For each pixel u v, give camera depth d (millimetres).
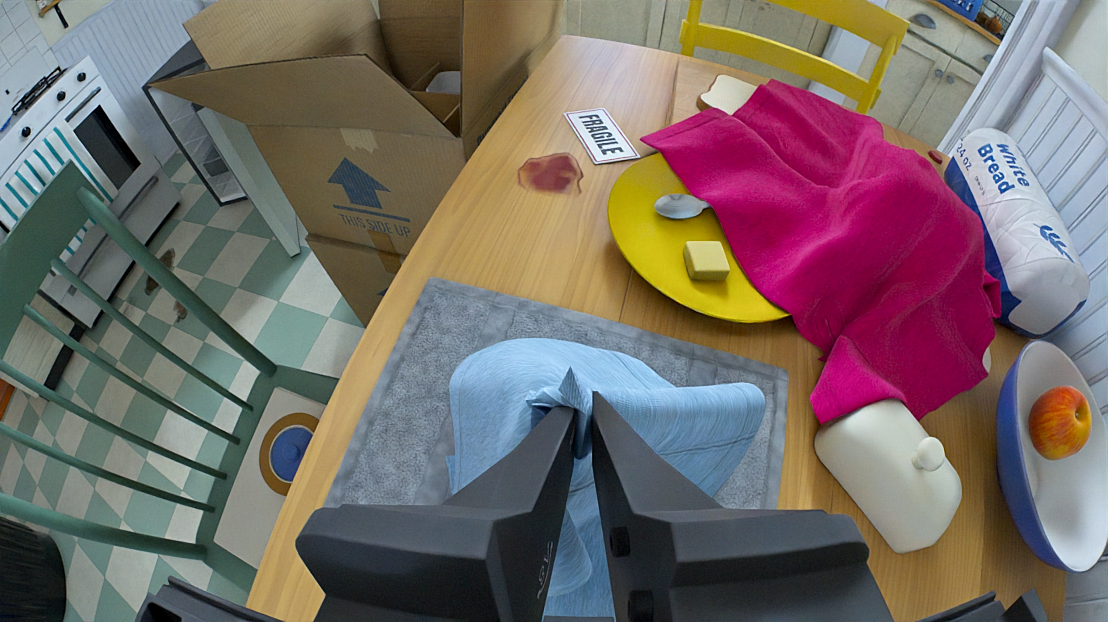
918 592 209
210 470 513
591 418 115
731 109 420
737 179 373
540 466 84
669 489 74
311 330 1188
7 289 213
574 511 158
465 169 408
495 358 199
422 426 280
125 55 1213
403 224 706
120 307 1261
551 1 580
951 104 1076
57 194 249
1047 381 236
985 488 239
